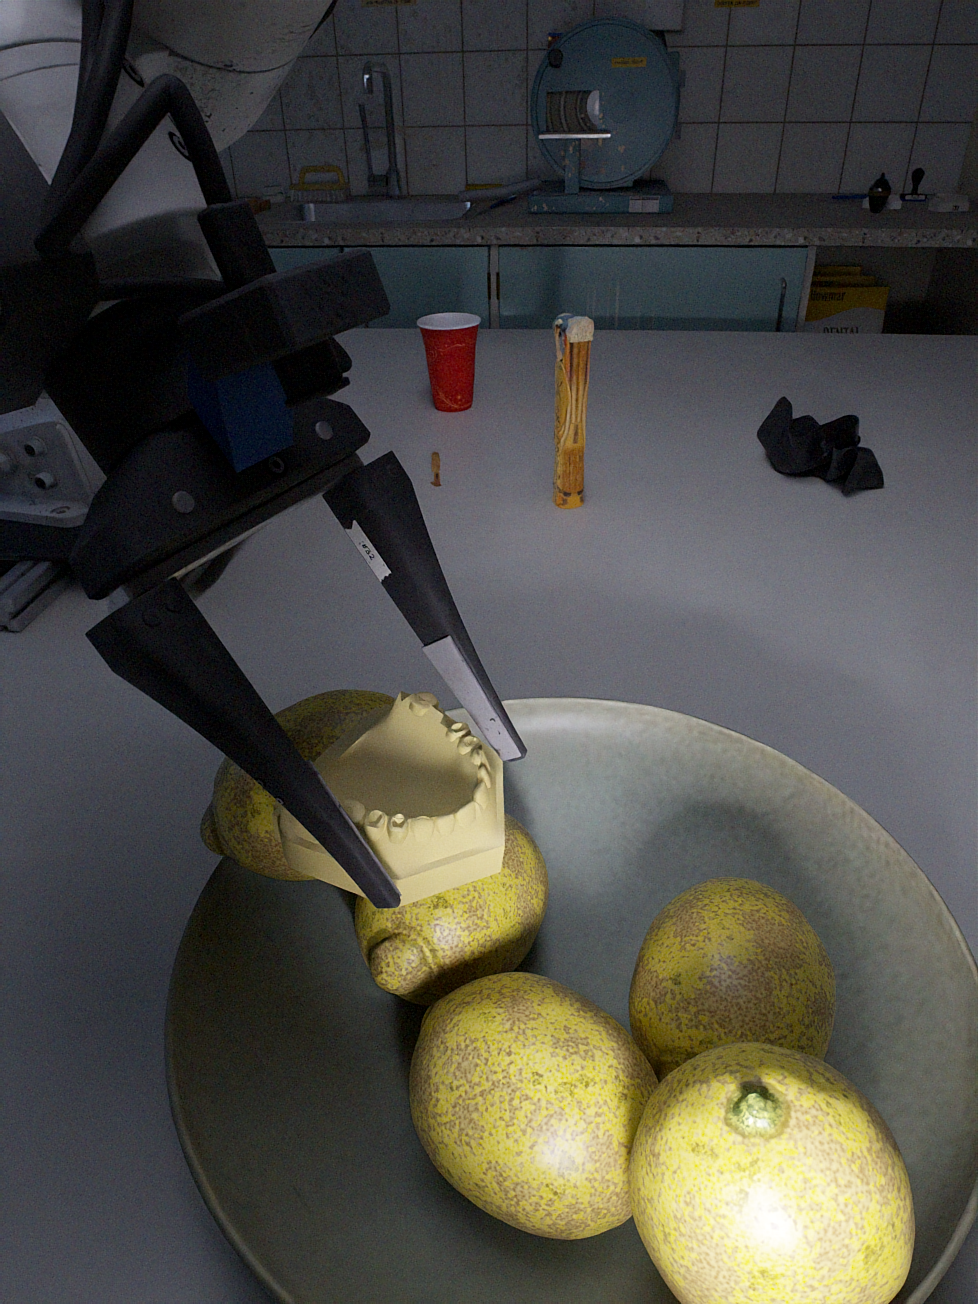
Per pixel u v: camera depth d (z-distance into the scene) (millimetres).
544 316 1679
